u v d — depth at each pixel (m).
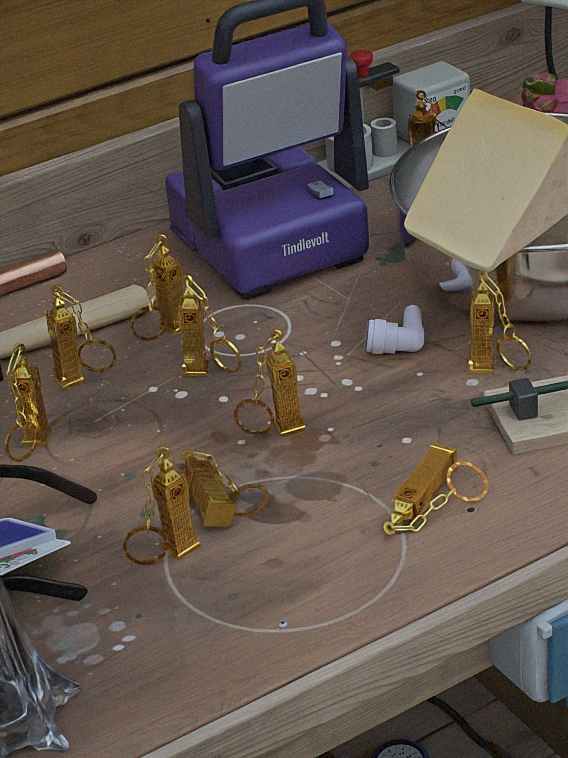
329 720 1.150
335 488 1.290
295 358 1.437
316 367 1.424
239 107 1.438
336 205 1.517
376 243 1.581
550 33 1.730
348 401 1.381
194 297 1.395
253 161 1.619
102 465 1.337
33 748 1.097
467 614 1.176
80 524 1.279
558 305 1.408
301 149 1.610
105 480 1.321
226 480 1.309
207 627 1.177
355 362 1.425
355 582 1.202
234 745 1.110
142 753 1.088
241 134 1.458
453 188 1.386
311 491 1.290
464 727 2.005
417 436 1.335
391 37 1.719
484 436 1.328
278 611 1.184
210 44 1.612
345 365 1.423
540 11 1.777
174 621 1.184
